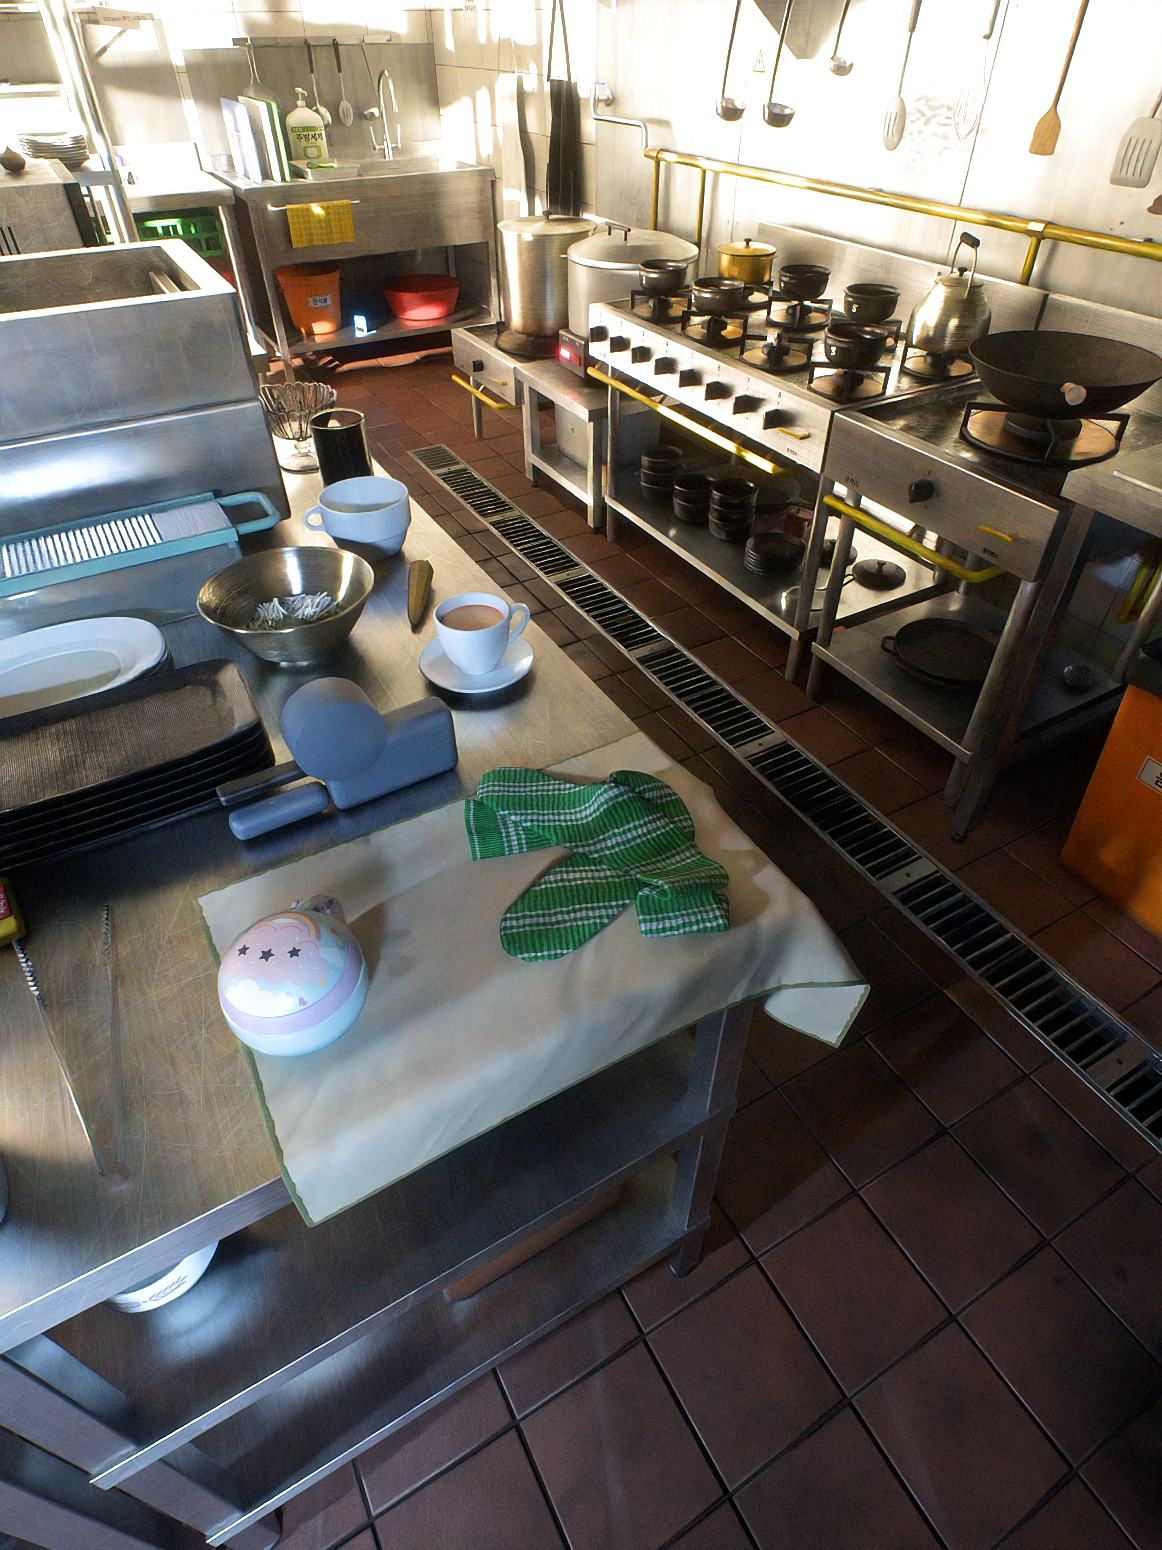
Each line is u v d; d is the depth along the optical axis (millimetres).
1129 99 1784
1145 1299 1256
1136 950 1722
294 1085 606
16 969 682
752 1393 1174
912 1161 1409
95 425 1056
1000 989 1782
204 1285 809
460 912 722
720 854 769
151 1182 558
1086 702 2060
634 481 3104
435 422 3954
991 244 2140
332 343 4244
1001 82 1993
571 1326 1235
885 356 2235
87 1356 767
